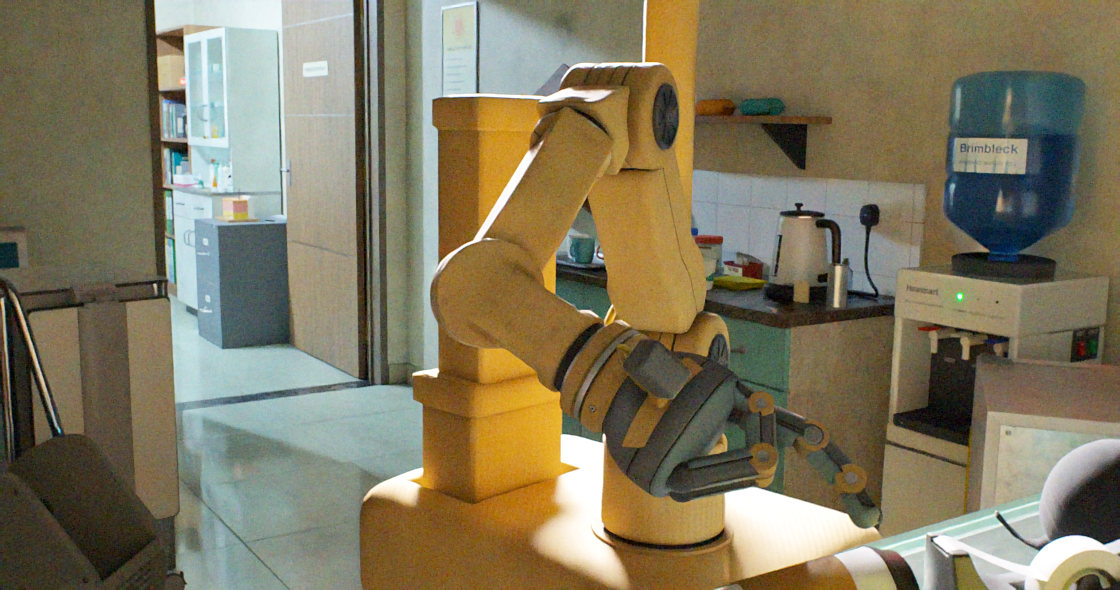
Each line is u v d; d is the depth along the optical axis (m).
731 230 3.373
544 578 0.884
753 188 3.278
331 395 5.152
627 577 0.841
